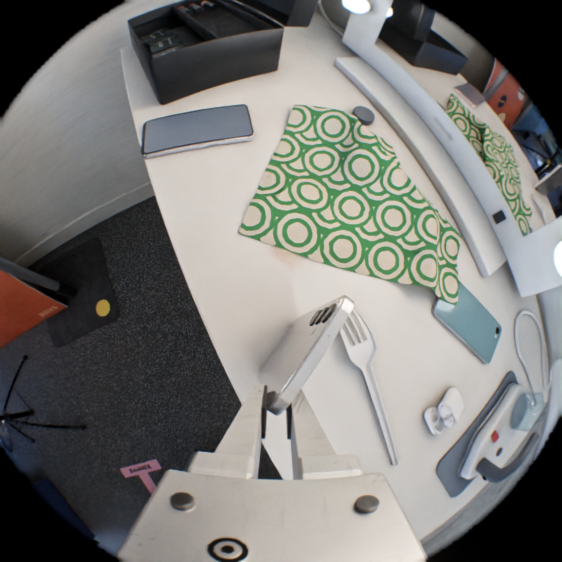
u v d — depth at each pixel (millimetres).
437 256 318
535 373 319
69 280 996
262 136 355
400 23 257
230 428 103
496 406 290
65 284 903
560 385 280
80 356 940
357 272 322
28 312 828
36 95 351
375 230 333
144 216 1094
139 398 935
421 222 322
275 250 320
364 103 394
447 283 323
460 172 359
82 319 968
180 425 929
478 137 286
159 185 326
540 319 343
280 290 310
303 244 322
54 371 907
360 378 296
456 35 174
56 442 825
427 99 337
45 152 573
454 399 274
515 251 309
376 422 286
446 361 309
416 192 323
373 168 320
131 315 1002
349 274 322
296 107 352
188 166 335
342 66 398
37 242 912
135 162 881
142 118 349
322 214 330
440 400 297
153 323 1004
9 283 638
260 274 312
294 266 318
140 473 857
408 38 274
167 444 905
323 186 343
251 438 95
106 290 1006
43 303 849
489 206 331
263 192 331
